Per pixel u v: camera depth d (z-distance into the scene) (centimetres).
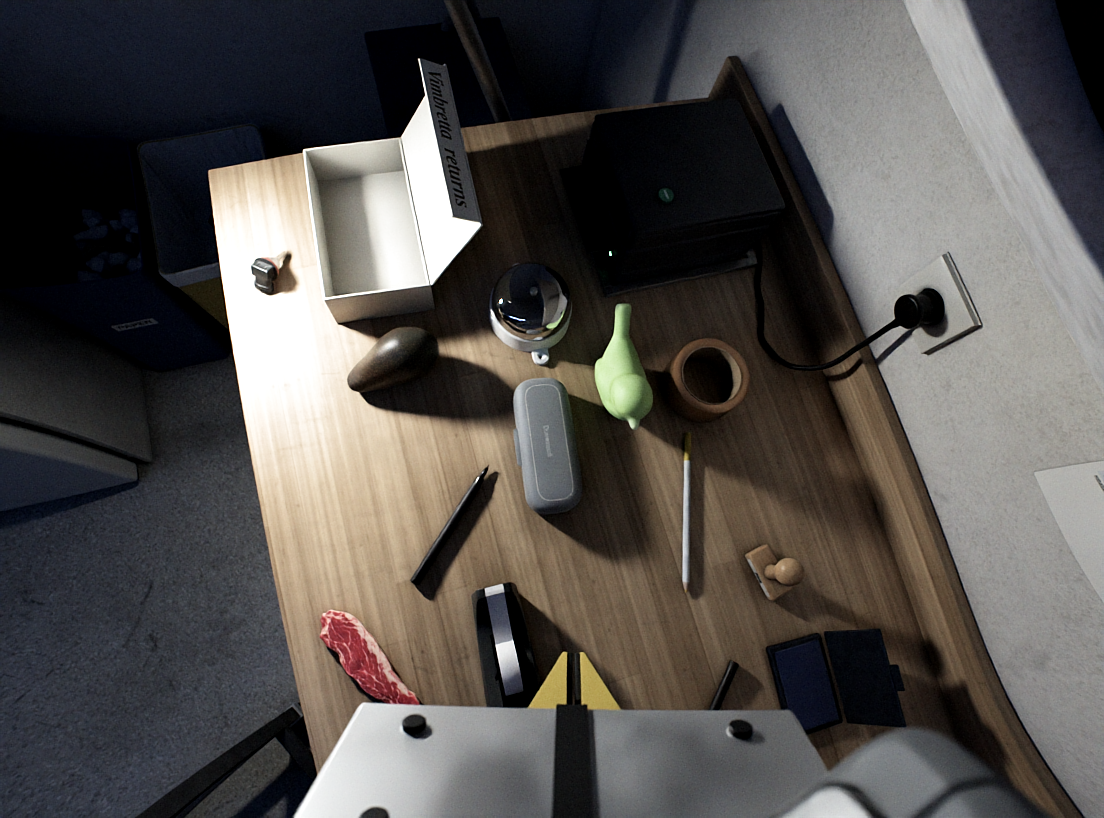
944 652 68.8
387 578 65.3
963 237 55.7
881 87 60.3
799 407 77.9
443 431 70.4
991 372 56.5
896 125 59.8
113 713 131.6
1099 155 24.8
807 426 77.3
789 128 76.3
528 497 66.2
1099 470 48.9
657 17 100.6
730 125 72.3
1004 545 59.5
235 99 118.4
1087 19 25.5
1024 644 60.0
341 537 65.7
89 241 122.7
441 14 113.7
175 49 106.0
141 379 150.5
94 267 121.8
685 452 73.3
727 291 80.8
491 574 66.9
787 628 70.1
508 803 11.9
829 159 70.8
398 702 61.4
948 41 26.9
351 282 73.1
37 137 112.9
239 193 74.5
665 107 71.6
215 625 139.2
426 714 14.9
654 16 101.5
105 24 101.6
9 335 107.7
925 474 68.6
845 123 66.6
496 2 114.5
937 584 67.7
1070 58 25.9
